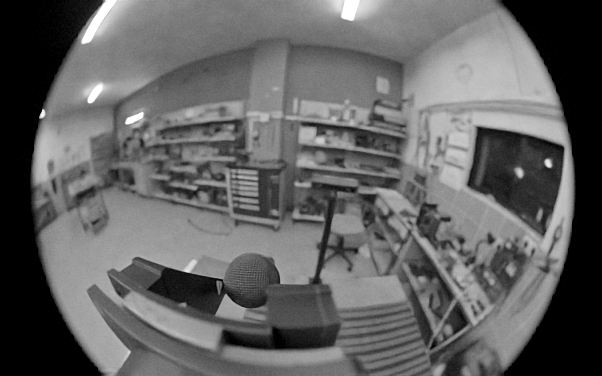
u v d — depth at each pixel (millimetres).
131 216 1798
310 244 2061
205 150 2572
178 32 919
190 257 1482
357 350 283
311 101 2214
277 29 1426
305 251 1920
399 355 229
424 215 1070
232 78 2121
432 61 1077
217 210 2629
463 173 938
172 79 2076
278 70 1879
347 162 2273
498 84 315
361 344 302
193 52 1619
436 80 1130
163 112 2348
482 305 264
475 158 838
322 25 1296
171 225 1943
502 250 311
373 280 563
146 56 1051
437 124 1293
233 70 2065
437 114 1264
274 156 2344
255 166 1897
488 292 298
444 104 1092
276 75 1910
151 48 935
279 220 2140
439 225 858
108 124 2198
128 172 3009
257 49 1750
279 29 1429
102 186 2247
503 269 256
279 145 2303
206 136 2159
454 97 921
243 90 2199
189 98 2250
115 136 2591
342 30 1347
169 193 2457
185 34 1035
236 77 2114
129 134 2554
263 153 2339
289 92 2184
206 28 1084
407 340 273
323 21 1204
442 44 771
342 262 1757
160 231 1734
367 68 1920
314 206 2450
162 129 2457
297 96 2200
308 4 893
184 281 60
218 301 95
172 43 1104
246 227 2277
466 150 882
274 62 1832
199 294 71
